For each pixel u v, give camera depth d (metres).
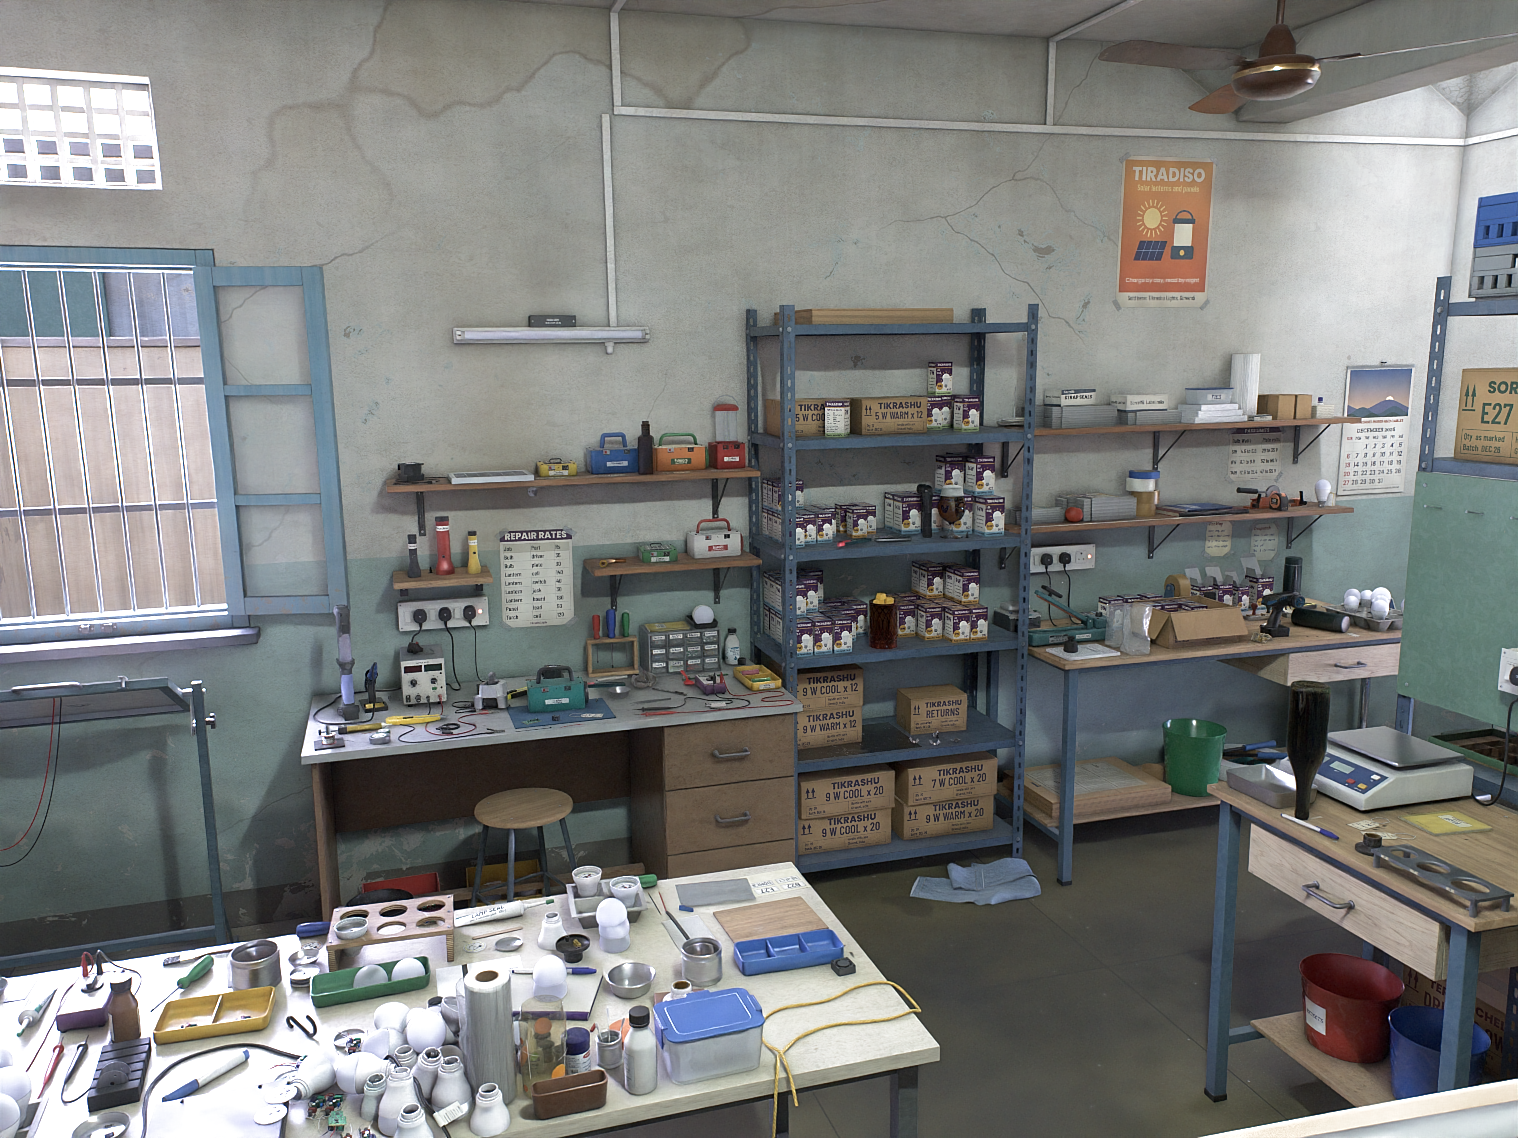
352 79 3.606
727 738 3.670
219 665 3.780
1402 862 2.353
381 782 3.940
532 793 3.779
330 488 3.658
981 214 4.269
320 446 3.634
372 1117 1.721
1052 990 3.477
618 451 3.914
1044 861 4.343
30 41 3.361
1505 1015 2.828
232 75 3.514
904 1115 1.905
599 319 3.939
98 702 3.395
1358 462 4.931
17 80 3.447
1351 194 4.705
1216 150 4.499
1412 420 4.982
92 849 3.766
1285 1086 3.031
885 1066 1.858
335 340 3.715
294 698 3.863
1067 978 3.542
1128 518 4.489
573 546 4.043
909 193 4.177
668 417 4.063
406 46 3.633
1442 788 2.729
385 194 3.685
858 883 4.180
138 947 3.484
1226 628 4.169
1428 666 2.883
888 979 3.544
